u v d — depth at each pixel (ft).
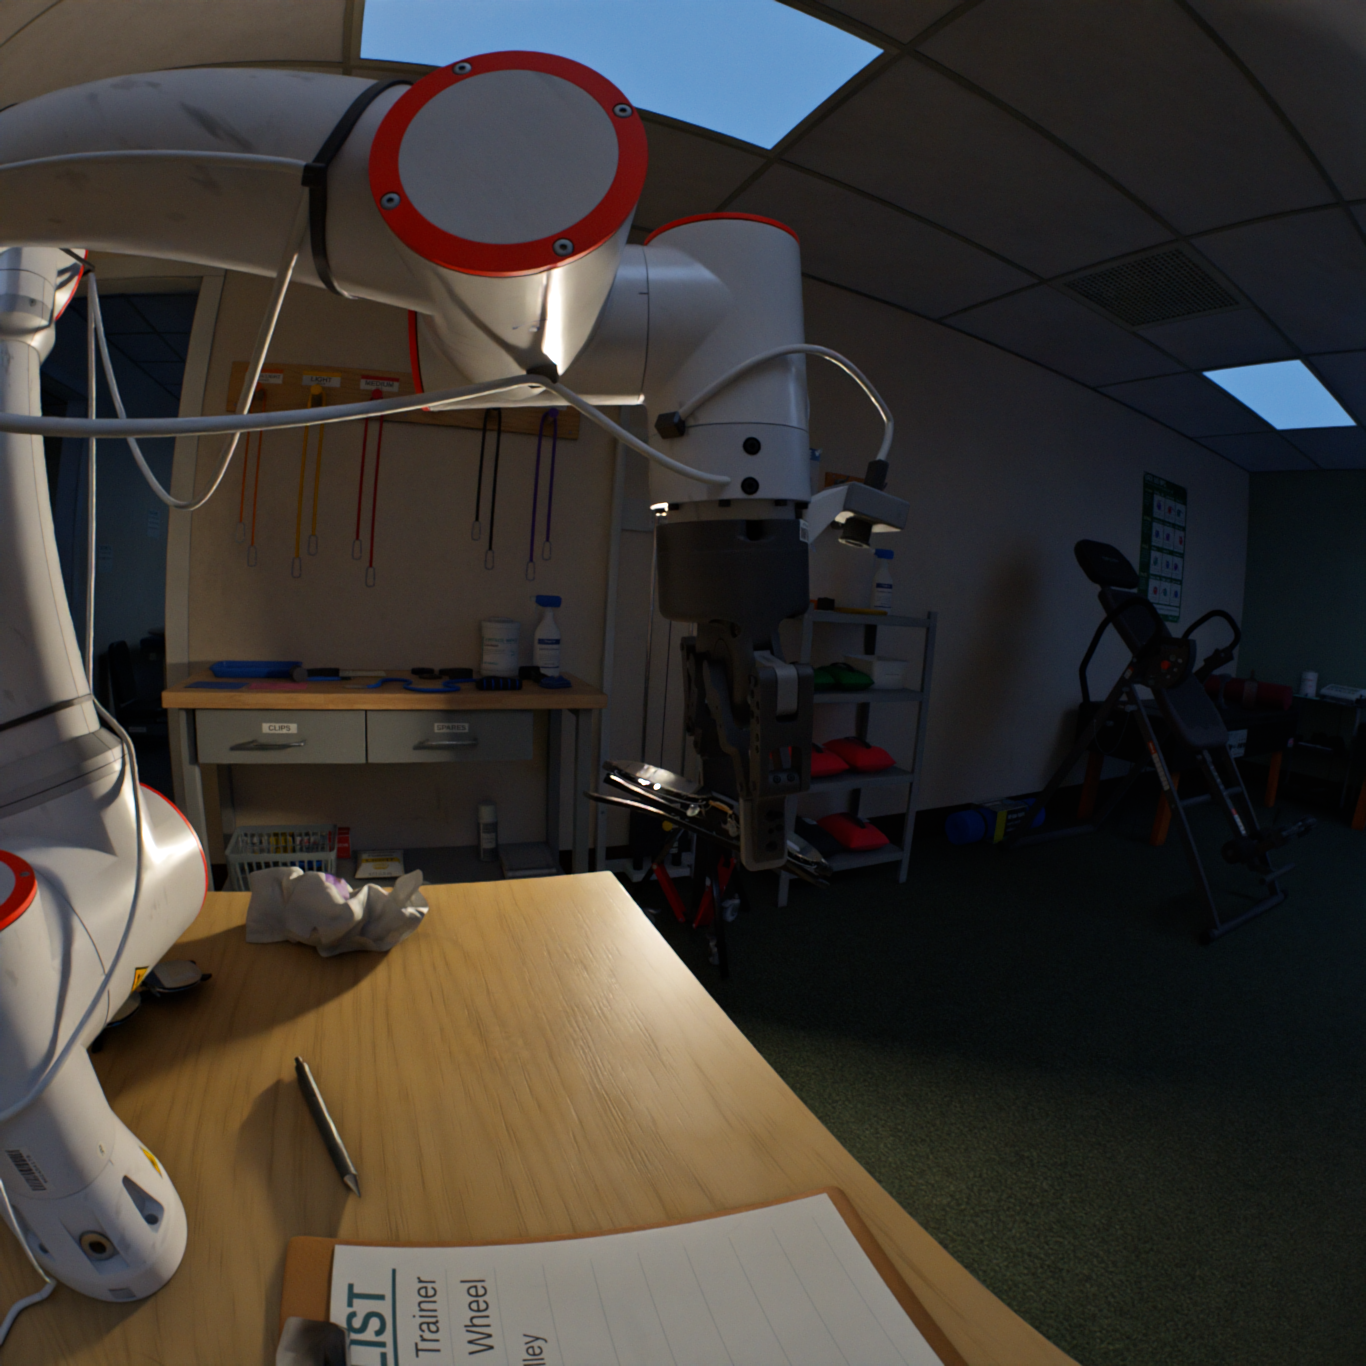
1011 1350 0.693
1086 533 11.361
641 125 0.539
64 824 0.847
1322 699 12.083
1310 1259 2.022
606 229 0.547
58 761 0.863
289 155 0.481
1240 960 6.141
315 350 5.963
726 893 8.093
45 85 2.181
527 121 0.512
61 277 0.906
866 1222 1.037
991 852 9.815
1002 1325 0.754
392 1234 0.891
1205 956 6.334
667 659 7.733
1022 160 5.068
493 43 3.936
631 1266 0.904
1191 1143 3.575
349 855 6.473
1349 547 12.143
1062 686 11.507
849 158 5.526
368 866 6.142
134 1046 1.152
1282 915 7.120
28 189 0.395
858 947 6.876
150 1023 1.256
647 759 8.170
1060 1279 2.646
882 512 1.119
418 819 7.052
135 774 1.021
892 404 9.118
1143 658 7.844
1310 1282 1.806
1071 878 8.781
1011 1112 4.238
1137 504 12.057
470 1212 0.987
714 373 0.949
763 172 5.897
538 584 7.345
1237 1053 4.526
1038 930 7.241
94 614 10.205
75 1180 0.519
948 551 9.873
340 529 6.354
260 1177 0.925
